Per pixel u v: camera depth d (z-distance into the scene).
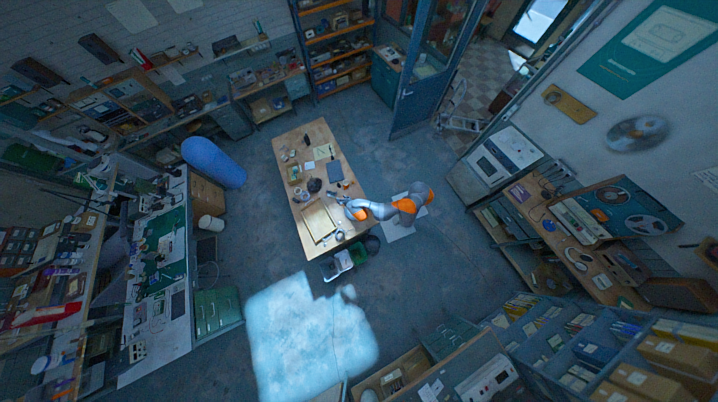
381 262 2.350
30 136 1.339
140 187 1.951
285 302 2.225
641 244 1.297
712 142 0.891
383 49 3.045
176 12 2.077
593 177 1.431
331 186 1.996
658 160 1.086
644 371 0.810
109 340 2.065
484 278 2.158
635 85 1.060
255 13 2.451
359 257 2.391
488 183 2.021
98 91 2.092
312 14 2.783
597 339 1.122
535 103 1.624
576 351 1.083
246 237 2.633
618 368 0.881
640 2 0.932
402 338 1.973
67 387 0.992
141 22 1.998
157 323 1.479
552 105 1.510
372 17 2.914
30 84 1.928
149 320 1.493
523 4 3.658
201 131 3.479
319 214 1.857
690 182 1.001
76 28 1.798
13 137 2.048
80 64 2.013
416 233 2.473
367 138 3.256
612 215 1.278
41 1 1.573
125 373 1.331
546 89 1.493
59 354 1.044
